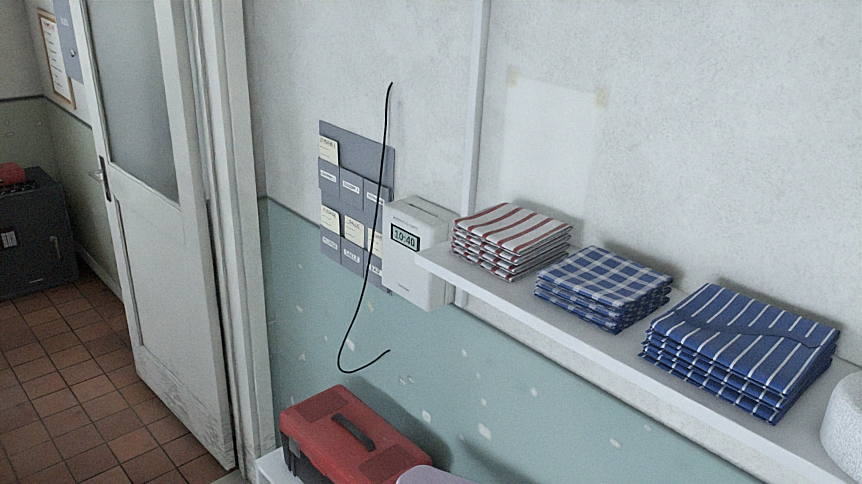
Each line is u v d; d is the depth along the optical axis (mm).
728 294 981
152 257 2569
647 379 880
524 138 1265
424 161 1499
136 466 2622
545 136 1227
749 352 849
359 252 1771
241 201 2037
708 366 844
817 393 862
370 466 1591
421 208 1485
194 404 2662
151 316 2778
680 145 1036
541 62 1189
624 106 1090
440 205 1498
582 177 1190
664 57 1017
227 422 2524
